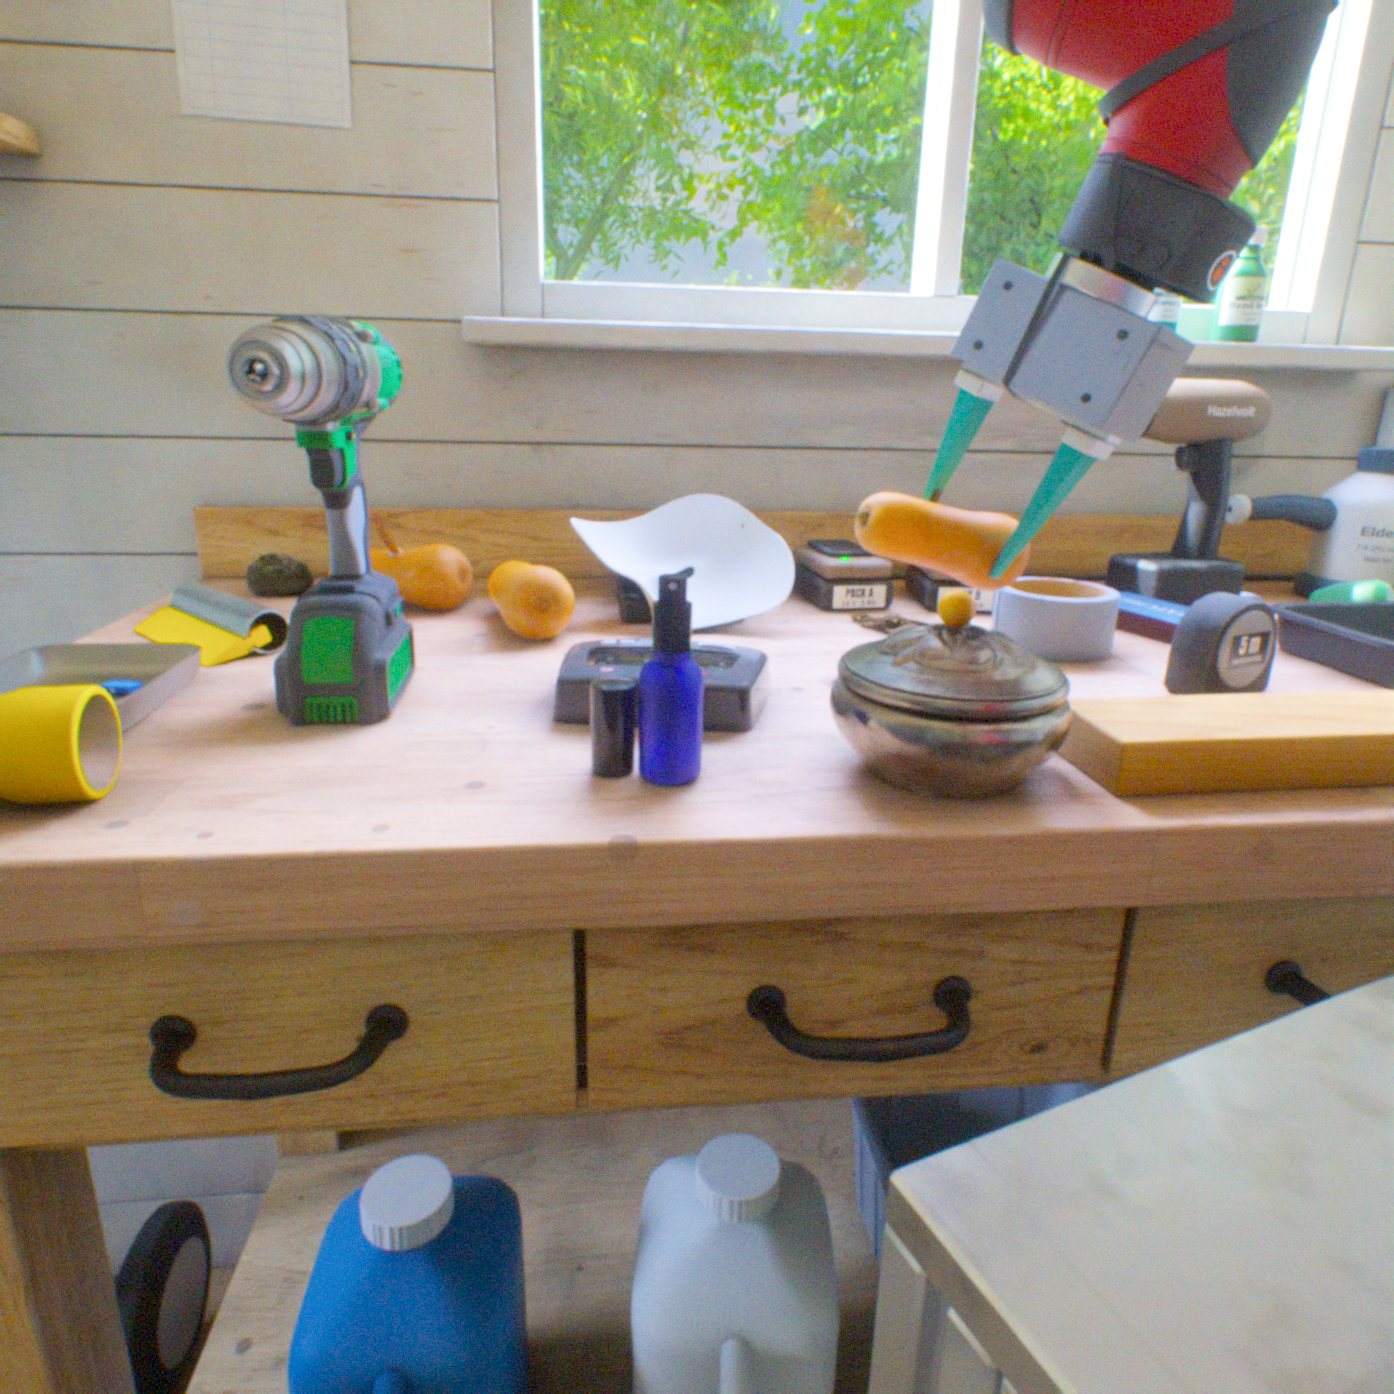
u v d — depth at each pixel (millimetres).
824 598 860
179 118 843
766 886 434
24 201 848
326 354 467
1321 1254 210
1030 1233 213
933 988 497
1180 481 1053
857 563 860
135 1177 1159
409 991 462
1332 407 1048
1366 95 959
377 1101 478
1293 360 956
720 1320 678
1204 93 533
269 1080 418
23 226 854
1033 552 1037
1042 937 496
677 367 956
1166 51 536
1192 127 539
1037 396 619
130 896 399
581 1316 899
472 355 930
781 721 576
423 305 911
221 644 671
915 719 449
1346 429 1058
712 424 976
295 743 523
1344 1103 256
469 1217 733
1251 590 1015
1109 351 584
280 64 839
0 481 913
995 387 673
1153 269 564
